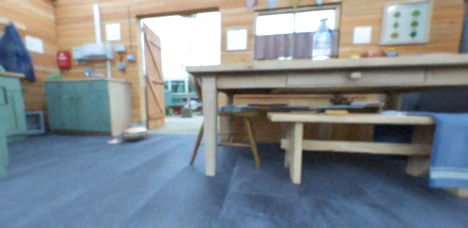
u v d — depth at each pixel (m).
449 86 0.871
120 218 0.535
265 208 0.589
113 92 1.884
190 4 1.898
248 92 1.419
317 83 0.722
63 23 2.216
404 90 1.134
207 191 0.703
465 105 1.154
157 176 0.848
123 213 0.560
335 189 0.723
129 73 2.133
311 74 0.722
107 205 0.604
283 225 0.506
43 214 0.554
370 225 0.507
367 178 0.831
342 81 0.704
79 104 1.897
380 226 0.503
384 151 0.793
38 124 1.951
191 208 0.588
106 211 0.570
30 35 1.990
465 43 1.285
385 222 0.521
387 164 1.028
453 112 1.220
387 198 0.654
